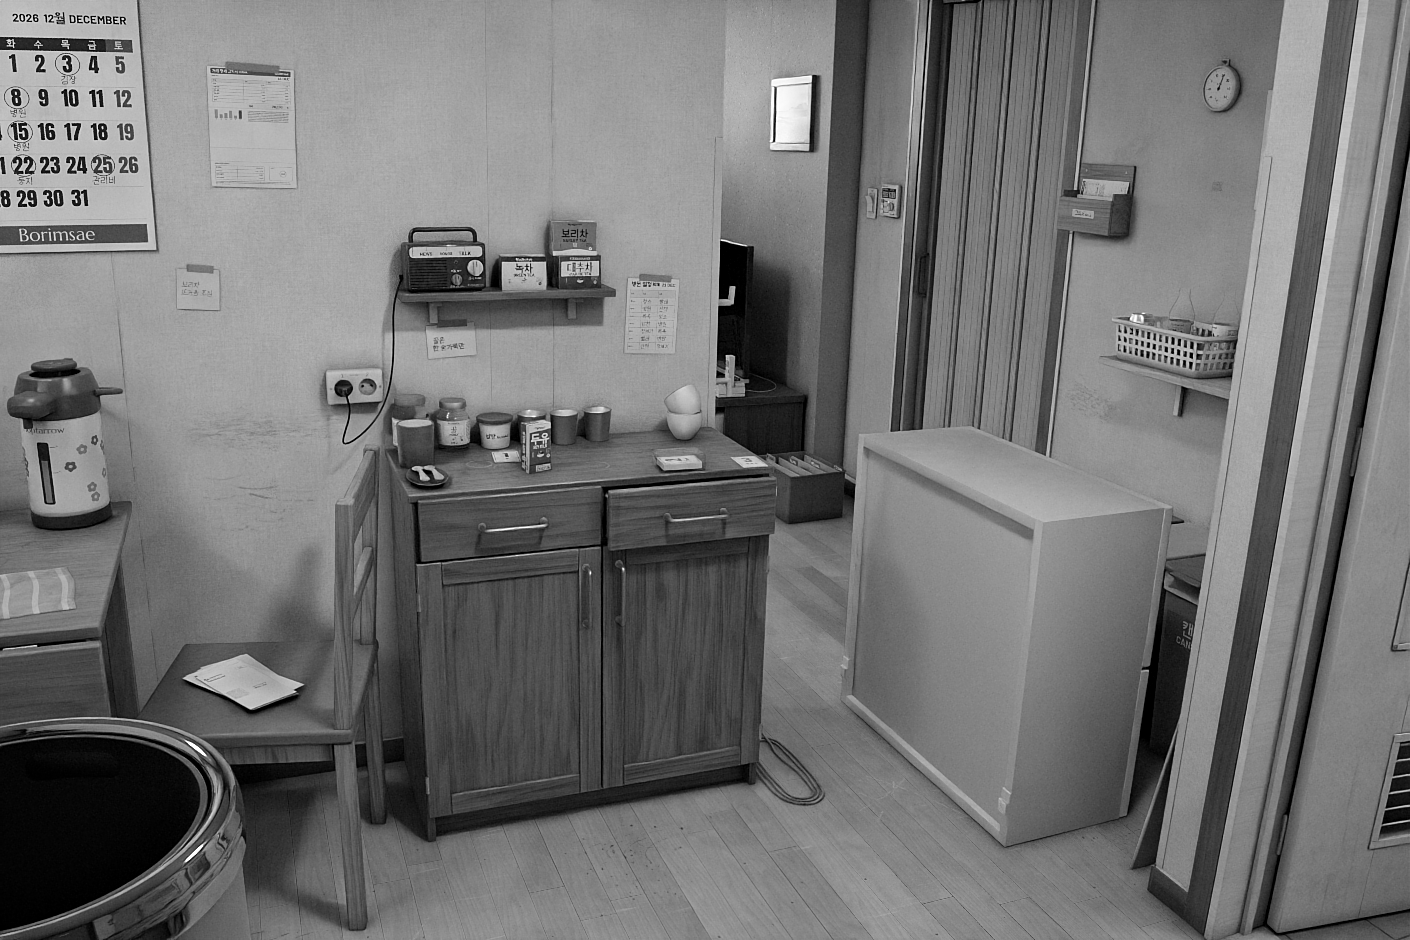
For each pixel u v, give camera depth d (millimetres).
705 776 2814
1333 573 2121
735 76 5613
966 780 2749
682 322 2859
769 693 3305
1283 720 2171
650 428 2903
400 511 2538
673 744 2704
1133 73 3347
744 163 5595
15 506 2424
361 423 2644
